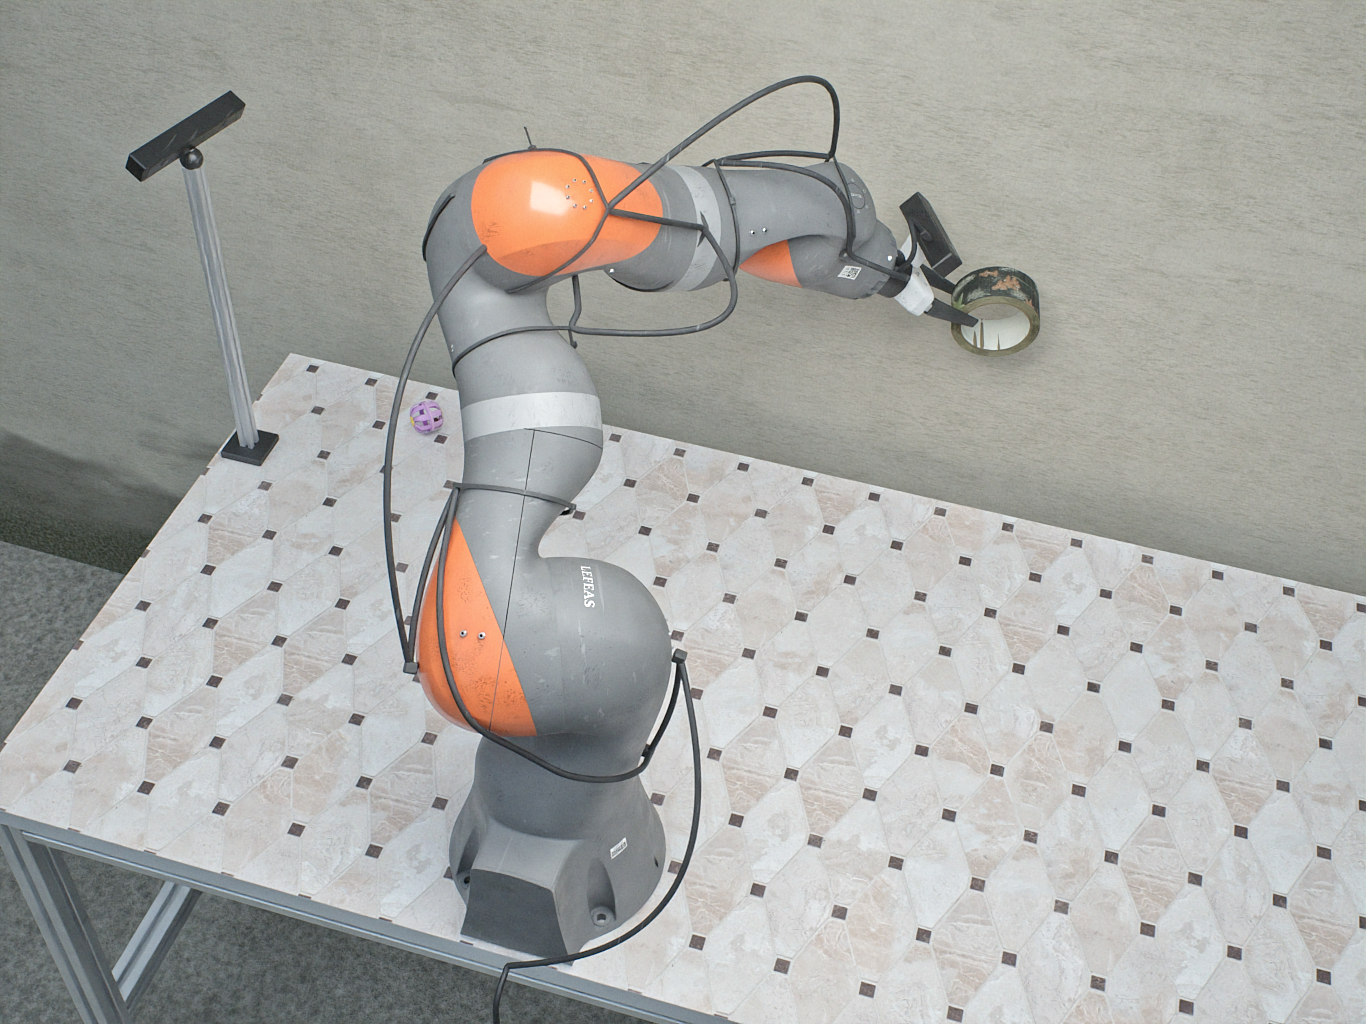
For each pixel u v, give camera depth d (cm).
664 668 154.1
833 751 192.5
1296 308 194.9
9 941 254.3
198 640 200.4
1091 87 183.2
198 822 181.8
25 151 240.1
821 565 213.9
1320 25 170.8
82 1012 219.9
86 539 305.4
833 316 216.5
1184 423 211.5
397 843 180.9
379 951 255.8
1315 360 199.1
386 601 206.2
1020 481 226.7
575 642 147.5
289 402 232.2
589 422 154.3
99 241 248.7
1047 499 227.5
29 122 235.9
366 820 182.9
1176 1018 169.8
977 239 201.5
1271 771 193.1
